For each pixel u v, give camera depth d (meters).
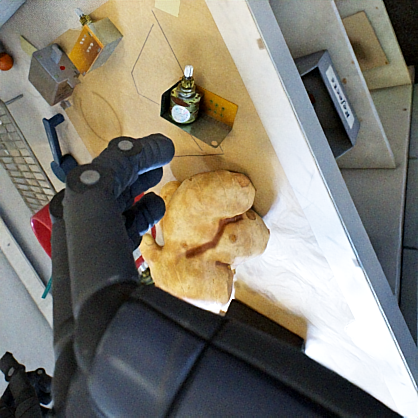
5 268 0.591
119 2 0.253
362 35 0.773
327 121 0.569
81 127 0.386
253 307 0.326
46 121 0.387
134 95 0.294
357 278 0.229
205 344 0.054
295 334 0.299
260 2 0.202
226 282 0.228
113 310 0.060
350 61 0.506
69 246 0.076
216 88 0.231
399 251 0.409
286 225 0.247
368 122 0.529
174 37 0.235
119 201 0.136
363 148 0.554
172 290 0.226
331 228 0.224
